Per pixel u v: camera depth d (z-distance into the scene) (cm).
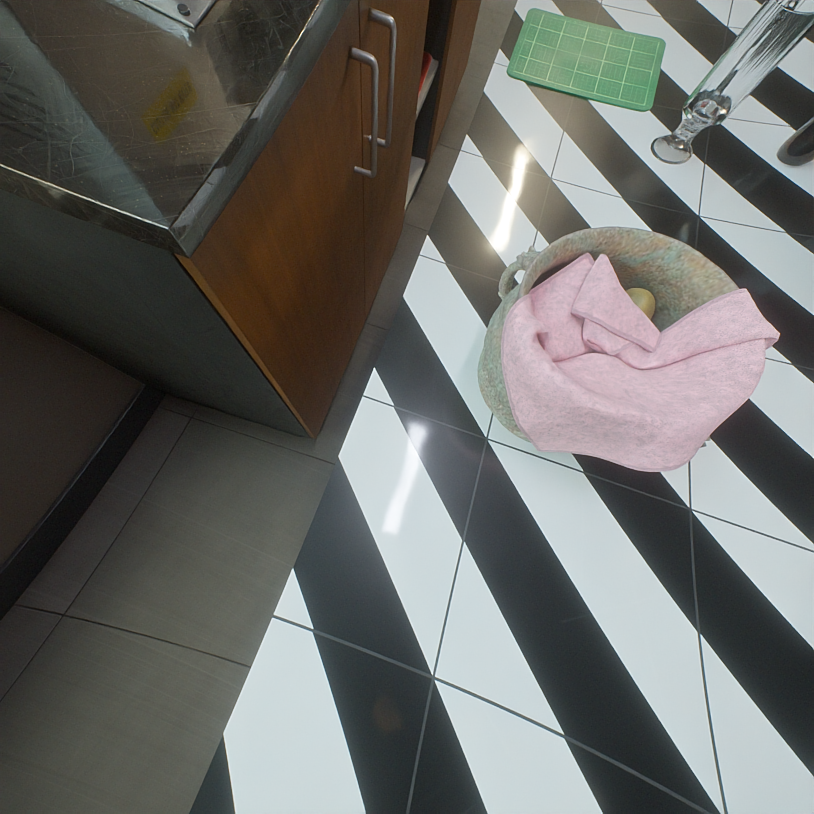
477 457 39.5
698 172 60.8
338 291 75.6
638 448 28.1
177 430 108.2
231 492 103.1
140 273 35.4
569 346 33.6
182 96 30.0
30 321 70.3
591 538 37.4
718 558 38.0
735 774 32.0
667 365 33.8
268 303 46.0
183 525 98.8
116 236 30.4
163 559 95.5
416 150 144.8
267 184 37.9
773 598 37.2
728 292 31.8
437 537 35.9
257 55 32.9
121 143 27.5
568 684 32.5
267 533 99.9
